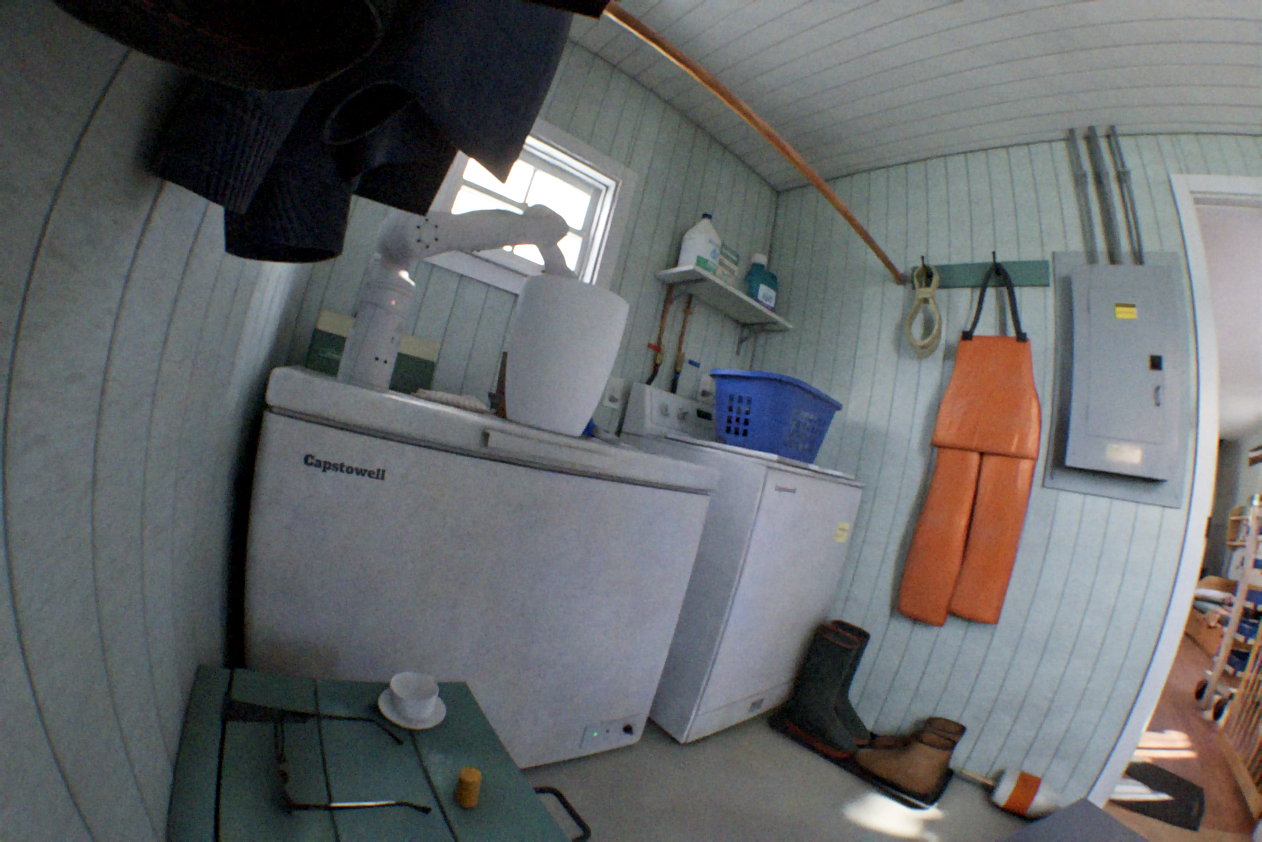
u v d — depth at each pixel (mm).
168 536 280
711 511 1261
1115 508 784
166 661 250
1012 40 763
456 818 323
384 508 687
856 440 1617
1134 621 632
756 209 2097
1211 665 1006
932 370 1411
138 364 188
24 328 71
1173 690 959
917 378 1457
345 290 1145
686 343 1886
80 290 106
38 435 88
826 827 765
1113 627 685
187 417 311
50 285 83
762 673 1275
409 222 702
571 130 1495
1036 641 883
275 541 583
